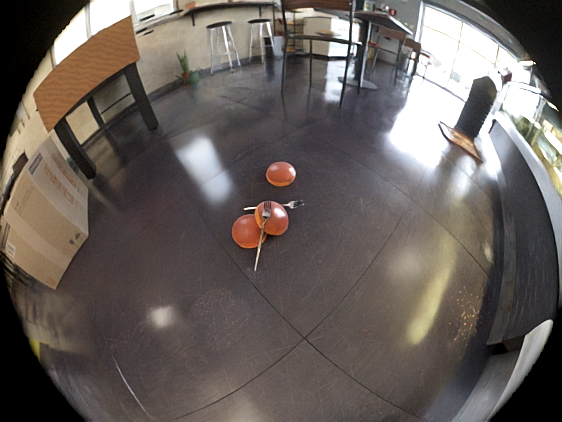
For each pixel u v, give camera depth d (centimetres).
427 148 77.8
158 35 97.4
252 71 164.9
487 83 51.7
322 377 29.1
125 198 59.8
